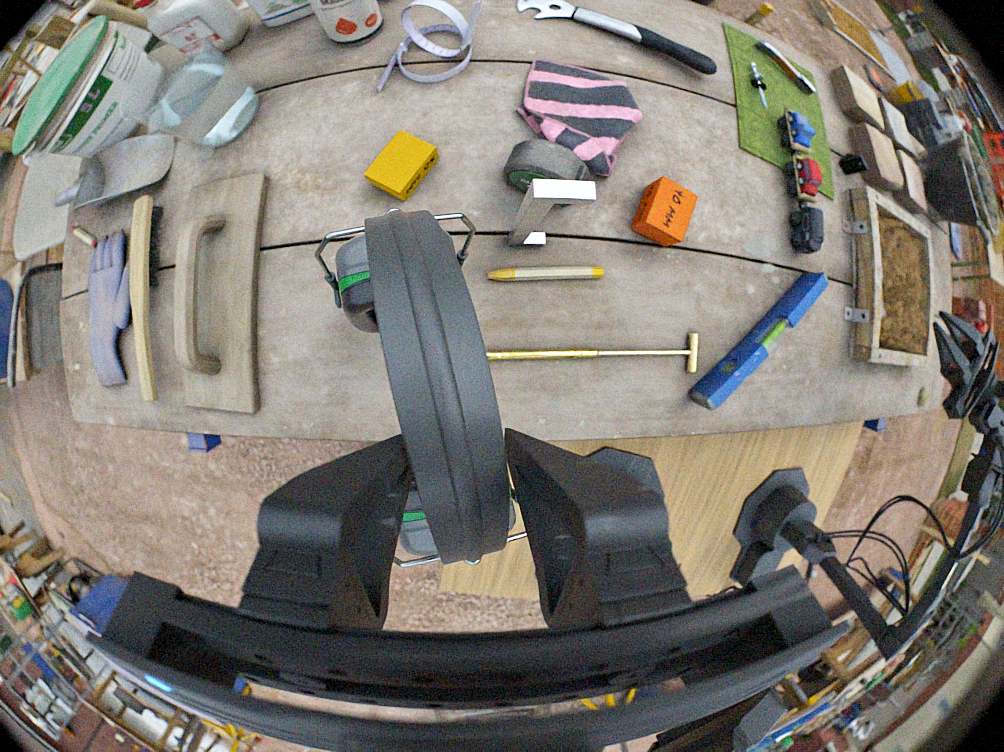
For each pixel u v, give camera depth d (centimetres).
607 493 7.8
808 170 28.4
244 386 35.7
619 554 6.9
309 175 32.2
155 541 133.4
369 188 33.0
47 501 129.0
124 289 31.4
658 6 26.4
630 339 37.6
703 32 27.3
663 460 56.7
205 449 42.8
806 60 26.7
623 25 26.3
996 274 49.9
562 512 8.2
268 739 197.3
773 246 35.2
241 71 27.3
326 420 38.6
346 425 38.8
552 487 8.9
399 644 5.1
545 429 39.6
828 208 33.7
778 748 313.0
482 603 142.4
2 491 128.0
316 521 6.6
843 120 29.4
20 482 125.6
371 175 30.0
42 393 111.1
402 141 29.3
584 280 36.0
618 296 36.5
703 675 6.5
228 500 127.3
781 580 5.8
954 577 165.8
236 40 24.4
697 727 15.7
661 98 30.8
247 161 31.1
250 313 34.1
